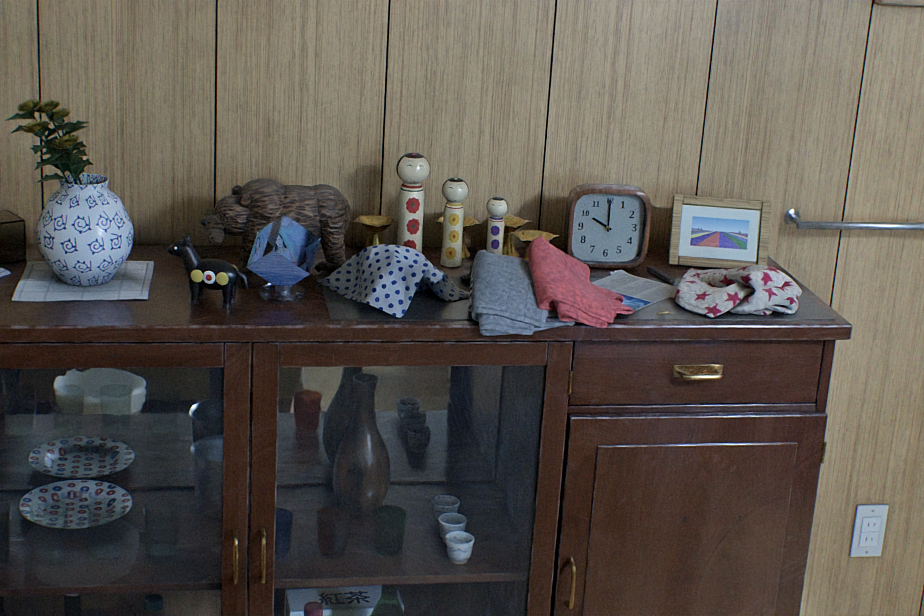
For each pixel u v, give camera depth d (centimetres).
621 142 313.6
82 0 287.6
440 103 304.9
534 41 304.0
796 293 285.4
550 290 269.4
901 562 356.7
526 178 312.7
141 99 295.1
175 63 294.0
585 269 286.6
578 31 304.9
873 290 333.4
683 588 292.5
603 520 285.0
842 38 314.3
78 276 272.6
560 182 314.1
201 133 299.0
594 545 286.4
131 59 292.5
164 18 291.1
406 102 303.7
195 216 304.0
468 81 304.4
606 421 279.2
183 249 268.5
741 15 309.3
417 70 302.1
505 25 302.1
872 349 337.9
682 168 317.5
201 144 299.7
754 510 289.6
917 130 323.3
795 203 324.0
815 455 288.5
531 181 313.0
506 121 308.2
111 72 292.6
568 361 274.2
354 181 307.0
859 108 319.7
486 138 308.7
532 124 309.3
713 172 318.9
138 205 301.5
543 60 305.5
